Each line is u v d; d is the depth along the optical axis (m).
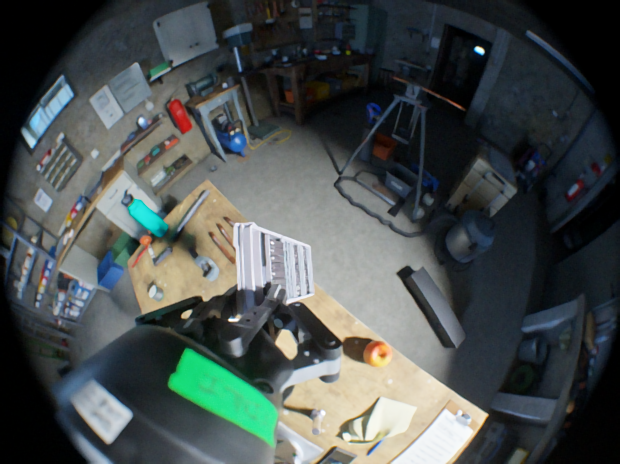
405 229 1.524
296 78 1.675
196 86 1.272
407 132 1.272
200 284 0.558
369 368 0.430
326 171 1.869
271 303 0.125
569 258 0.773
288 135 2.232
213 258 0.601
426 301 1.125
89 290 1.152
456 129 2.423
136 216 0.504
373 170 1.860
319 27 1.702
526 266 1.239
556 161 1.279
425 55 2.094
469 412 0.301
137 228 1.403
